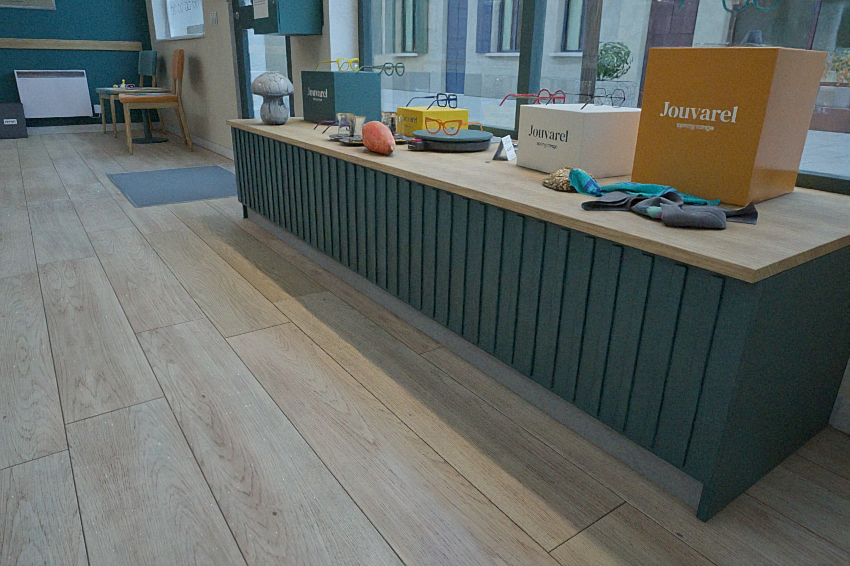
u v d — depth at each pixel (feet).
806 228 3.234
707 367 2.909
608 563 2.897
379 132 5.488
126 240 7.912
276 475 3.474
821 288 3.124
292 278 6.635
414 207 4.871
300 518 3.149
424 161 5.201
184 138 16.735
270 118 7.830
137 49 19.553
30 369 4.594
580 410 3.867
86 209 9.496
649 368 3.203
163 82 19.352
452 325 4.737
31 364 4.669
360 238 5.802
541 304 3.821
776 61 3.390
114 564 2.834
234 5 12.651
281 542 2.988
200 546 2.953
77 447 3.685
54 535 2.998
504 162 5.230
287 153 6.968
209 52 14.473
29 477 3.410
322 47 9.378
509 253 3.988
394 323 5.538
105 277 6.560
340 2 9.025
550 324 3.759
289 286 6.398
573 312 3.597
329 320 5.576
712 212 3.177
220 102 14.497
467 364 4.806
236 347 5.023
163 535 3.016
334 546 2.970
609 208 3.568
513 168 4.934
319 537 3.025
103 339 5.110
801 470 3.595
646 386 3.243
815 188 4.319
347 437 3.843
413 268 5.071
